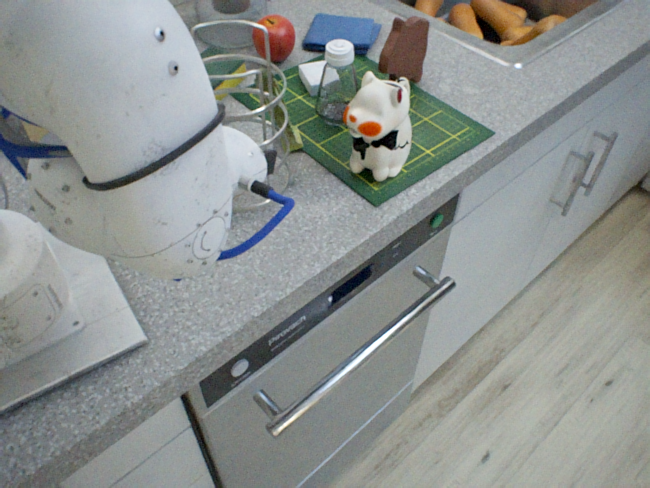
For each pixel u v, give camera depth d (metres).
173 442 0.657
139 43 0.234
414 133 0.744
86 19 0.226
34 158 0.296
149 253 0.300
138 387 0.495
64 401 0.485
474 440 1.394
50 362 0.500
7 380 0.487
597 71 0.861
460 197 0.807
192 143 0.268
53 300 0.510
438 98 0.805
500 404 1.459
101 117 0.240
